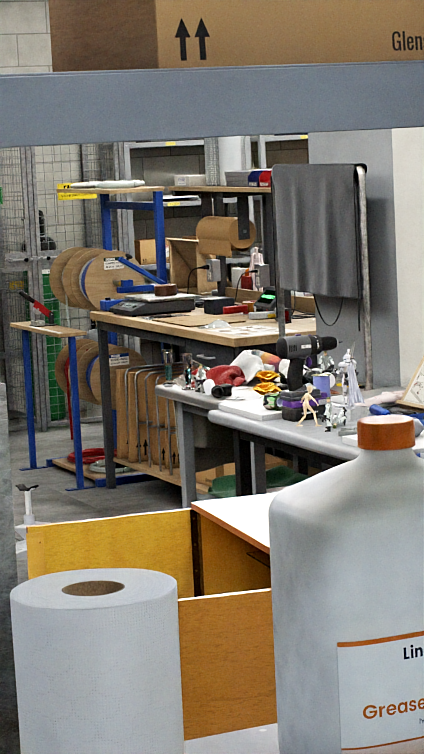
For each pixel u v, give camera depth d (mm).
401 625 1487
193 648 3929
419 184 5896
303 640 1505
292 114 1144
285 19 1265
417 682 1498
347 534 1463
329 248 6222
